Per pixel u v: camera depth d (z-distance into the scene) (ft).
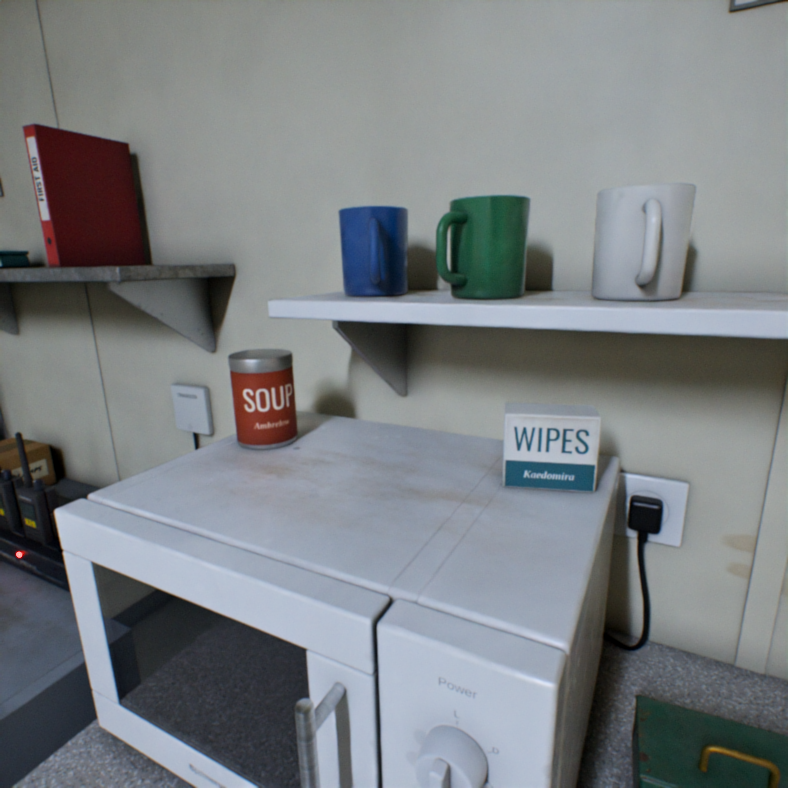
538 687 0.903
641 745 1.532
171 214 2.918
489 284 1.635
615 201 1.448
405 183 2.223
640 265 1.445
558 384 2.121
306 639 1.164
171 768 1.615
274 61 2.380
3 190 3.623
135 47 2.749
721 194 1.716
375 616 1.079
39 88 3.188
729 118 1.659
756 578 1.936
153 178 2.916
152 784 1.634
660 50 1.701
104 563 1.507
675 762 1.479
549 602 1.090
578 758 1.509
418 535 1.366
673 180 1.769
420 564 1.236
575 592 1.123
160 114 2.779
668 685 1.963
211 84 2.576
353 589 1.160
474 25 1.947
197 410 3.144
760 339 1.761
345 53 2.211
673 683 1.972
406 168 2.205
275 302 1.875
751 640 1.997
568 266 1.994
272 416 1.987
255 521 1.459
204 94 2.611
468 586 1.150
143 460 3.608
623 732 1.775
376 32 2.127
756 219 1.688
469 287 1.661
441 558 1.259
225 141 2.619
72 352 3.700
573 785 1.439
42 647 2.298
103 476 3.898
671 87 1.711
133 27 2.723
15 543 2.856
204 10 2.492
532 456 1.590
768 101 1.605
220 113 2.592
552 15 1.820
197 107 2.651
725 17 1.605
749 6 1.566
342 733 1.184
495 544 1.315
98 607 1.591
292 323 2.697
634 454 2.043
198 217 2.828
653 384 1.952
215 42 2.506
